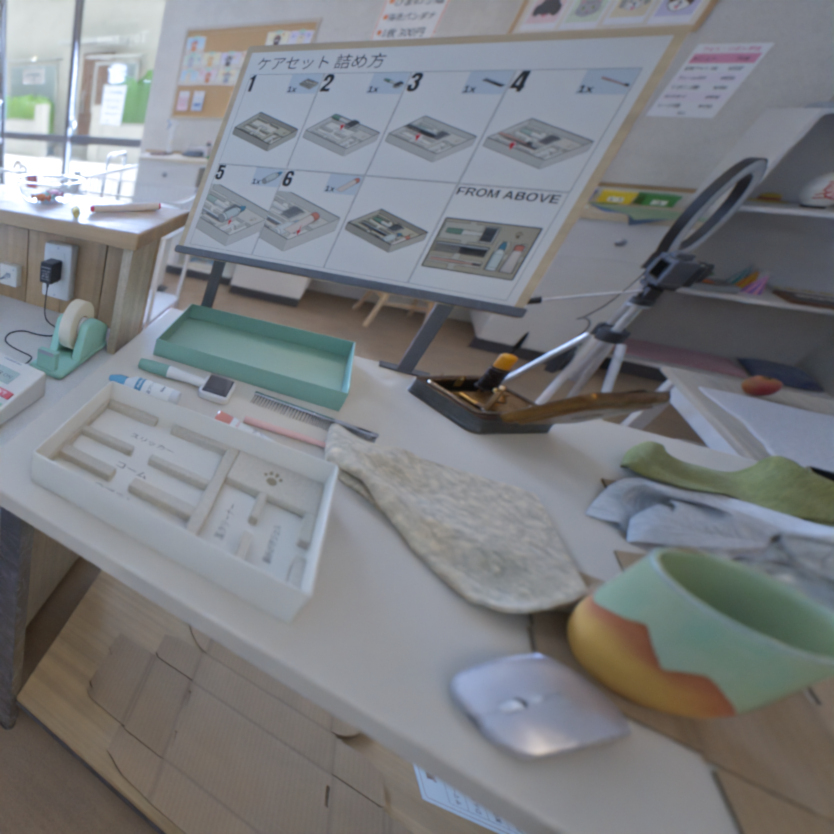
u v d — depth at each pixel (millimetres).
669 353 2259
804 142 1937
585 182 506
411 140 585
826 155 1919
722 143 2061
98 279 933
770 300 1965
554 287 2222
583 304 2188
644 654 308
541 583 408
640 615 309
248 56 681
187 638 988
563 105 510
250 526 460
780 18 1860
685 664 292
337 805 749
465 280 569
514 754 300
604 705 314
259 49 672
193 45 3119
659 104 2116
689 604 287
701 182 2138
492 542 440
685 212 1337
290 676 356
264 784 771
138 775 779
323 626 379
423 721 321
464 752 306
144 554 437
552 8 2178
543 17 2205
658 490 471
